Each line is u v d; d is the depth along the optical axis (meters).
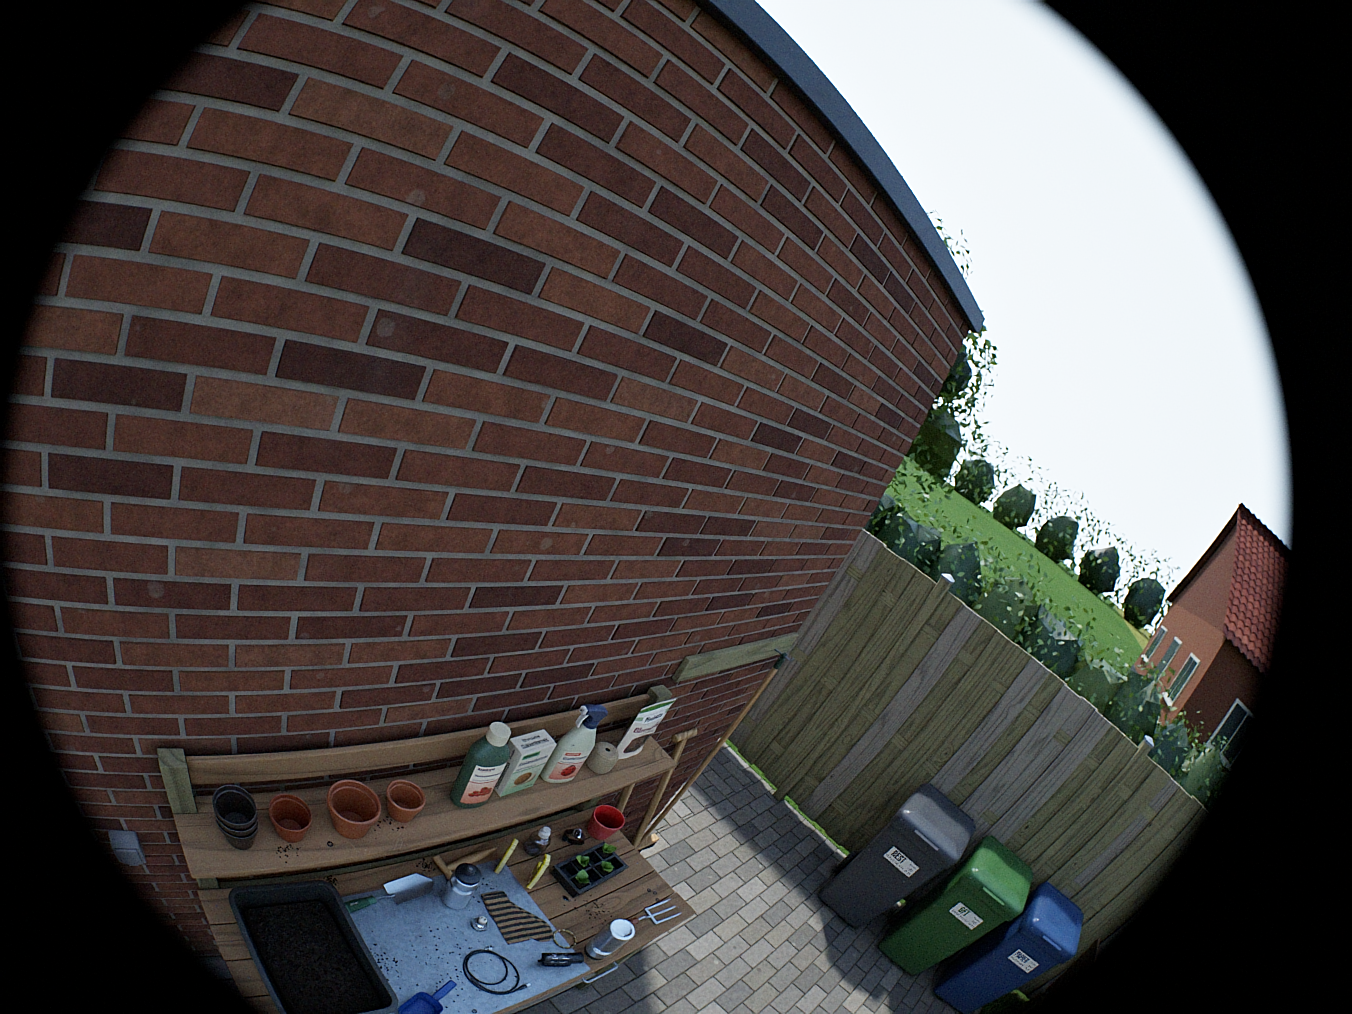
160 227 0.404
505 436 0.899
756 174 0.899
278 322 0.577
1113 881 1.891
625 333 0.941
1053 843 2.258
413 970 0.980
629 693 1.656
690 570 1.469
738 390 1.201
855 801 3.217
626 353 0.961
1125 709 4.104
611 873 1.544
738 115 0.800
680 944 2.199
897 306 1.441
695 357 1.072
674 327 0.994
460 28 0.487
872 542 3.361
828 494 1.750
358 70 0.450
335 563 0.811
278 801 0.852
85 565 0.503
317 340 0.628
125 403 0.474
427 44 0.476
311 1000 0.709
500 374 0.837
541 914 1.336
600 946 1.195
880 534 6.162
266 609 0.762
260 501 0.678
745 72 0.752
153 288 0.436
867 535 3.379
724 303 1.041
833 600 3.500
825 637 3.491
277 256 0.530
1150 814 1.873
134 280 0.412
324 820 0.932
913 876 2.373
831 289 1.211
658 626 1.525
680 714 1.986
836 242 1.139
